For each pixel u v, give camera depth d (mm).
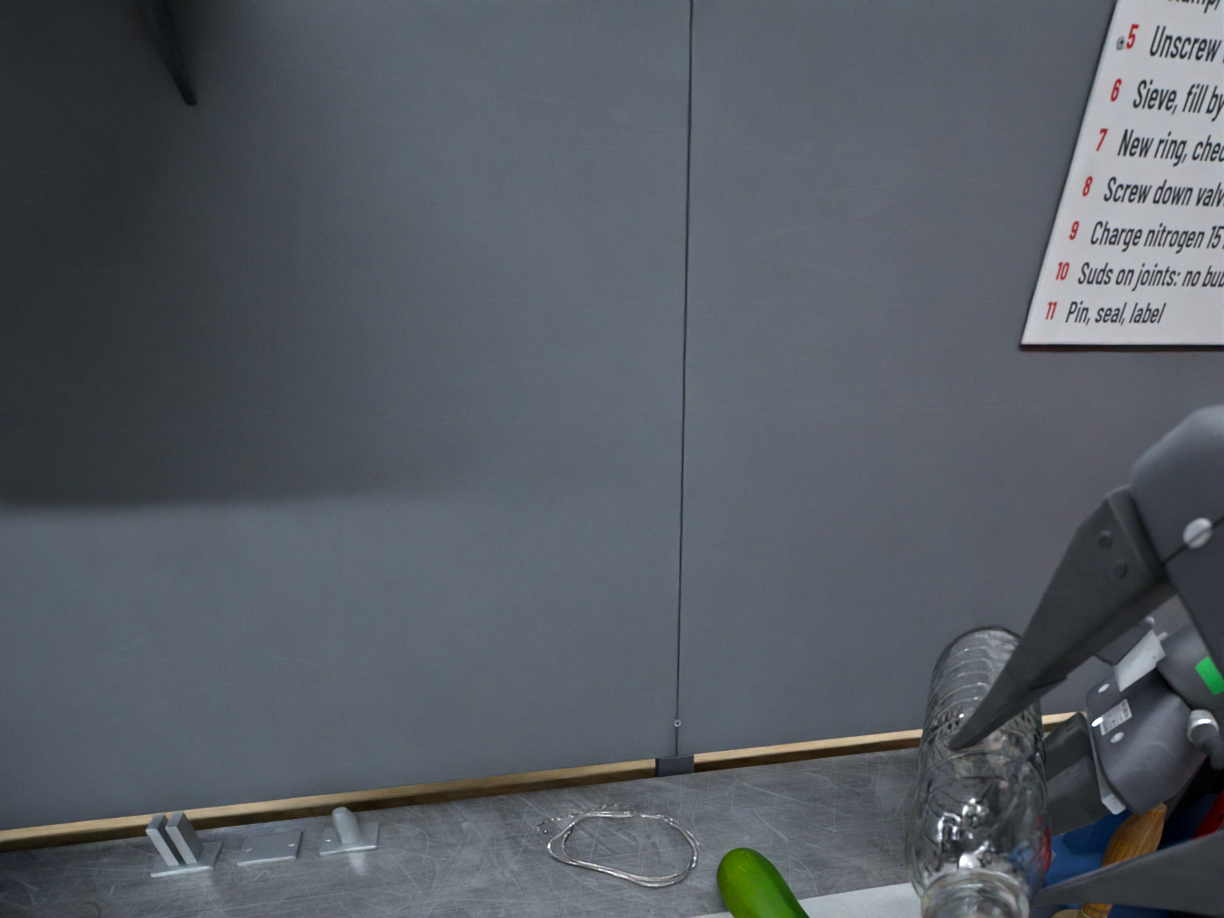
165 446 466
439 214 423
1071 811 338
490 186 420
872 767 757
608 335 481
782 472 566
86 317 418
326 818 671
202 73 368
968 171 467
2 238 390
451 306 452
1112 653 313
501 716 652
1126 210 499
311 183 403
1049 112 457
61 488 468
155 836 585
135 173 385
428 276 440
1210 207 510
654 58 401
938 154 458
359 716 620
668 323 484
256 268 421
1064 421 591
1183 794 538
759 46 408
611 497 549
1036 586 692
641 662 648
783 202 456
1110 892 227
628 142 421
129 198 391
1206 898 195
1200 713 301
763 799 707
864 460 575
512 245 440
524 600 587
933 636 703
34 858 619
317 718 613
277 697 593
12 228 388
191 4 353
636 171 431
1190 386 596
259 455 481
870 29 413
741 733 727
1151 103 463
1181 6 435
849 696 728
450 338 463
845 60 420
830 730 751
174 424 460
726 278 475
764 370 516
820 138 440
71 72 358
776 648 671
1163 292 540
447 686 621
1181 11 437
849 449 566
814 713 732
